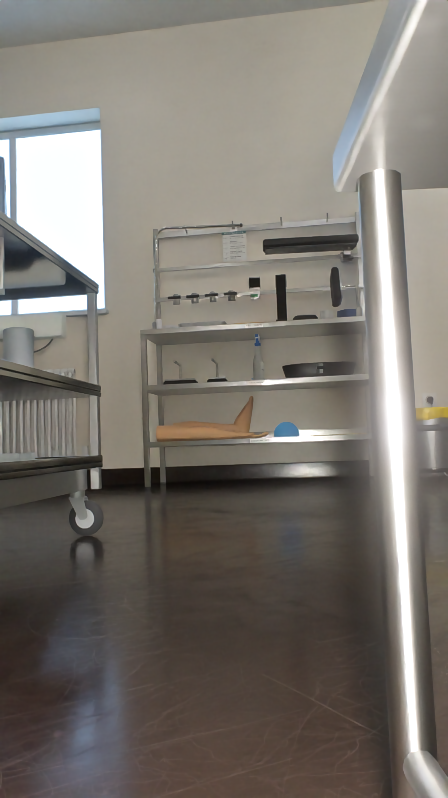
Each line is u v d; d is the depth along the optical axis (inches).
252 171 160.24
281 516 79.86
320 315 148.93
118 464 159.27
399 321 12.09
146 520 81.11
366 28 159.03
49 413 157.45
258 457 154.70
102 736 20.99
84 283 68.26
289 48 161.34
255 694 23.99
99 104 167.18
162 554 55.46
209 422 156.96
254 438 137.49
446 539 57.62
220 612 35.77
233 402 156.53
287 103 160.33
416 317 152.11
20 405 158.48
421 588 11.73
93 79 167.94
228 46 163.57
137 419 159.48
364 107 10.38
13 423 158.38
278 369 155.64
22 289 69.53
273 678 25.54
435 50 8.57
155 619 34.85
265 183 159.56
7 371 49.42
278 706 22.83
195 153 162.62
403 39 8.35
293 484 136.50
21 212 176.10
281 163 159.39
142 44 166.81
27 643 31.41
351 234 146.58
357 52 158.88
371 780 17.67
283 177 159.05
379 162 12.00
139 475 158.18
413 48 8.50
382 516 11.98
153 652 29.31
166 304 160.68
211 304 159.11
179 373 149.87
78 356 162.80
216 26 164.41
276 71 161.35
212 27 164.54
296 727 21.11
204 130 162.76
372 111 10.16
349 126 11.59
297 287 156.51
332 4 159.92
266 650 28.98
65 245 173.62
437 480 131.99
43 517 89.41
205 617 34.86
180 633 32.09
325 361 154.25
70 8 157.73
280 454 154.04
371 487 120.30
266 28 162.55
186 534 67.17
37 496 57.50
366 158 11.80
